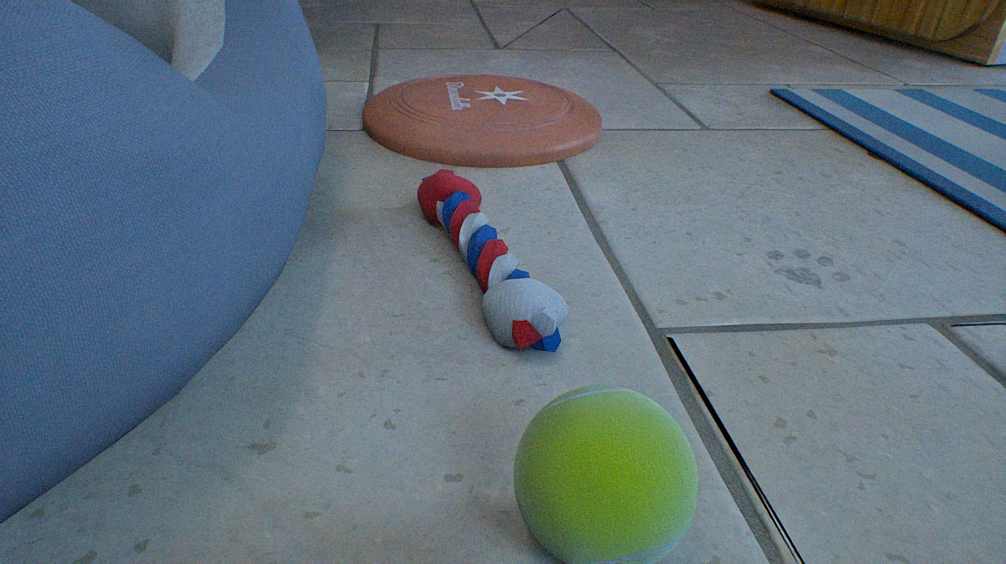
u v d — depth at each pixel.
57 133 0.202
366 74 0.809
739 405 0.328
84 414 0.237
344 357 0.347
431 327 0.373
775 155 0.627
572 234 0.475
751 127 0.697
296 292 0.397
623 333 0.375
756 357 0.361
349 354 0.349
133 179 0.225
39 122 0.198
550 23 1.123
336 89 0.752
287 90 0.420
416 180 0.545
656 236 0.477
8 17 0.197
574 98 0.677
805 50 1.021
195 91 0.273
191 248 0.252
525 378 0.339
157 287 0.244
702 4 1.351
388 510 0.266
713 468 0.292
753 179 0.575
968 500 0.283
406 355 0.351
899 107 0.761
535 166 0.580
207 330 0.279
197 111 0.262
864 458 0.301
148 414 0.285
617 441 0.216
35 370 0.212
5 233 0.193
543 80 0.818
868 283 0.433
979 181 0.578
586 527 0.213
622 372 0.346
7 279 0.196
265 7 0.492
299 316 0.377
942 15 0.970
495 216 0.494
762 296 0.414
